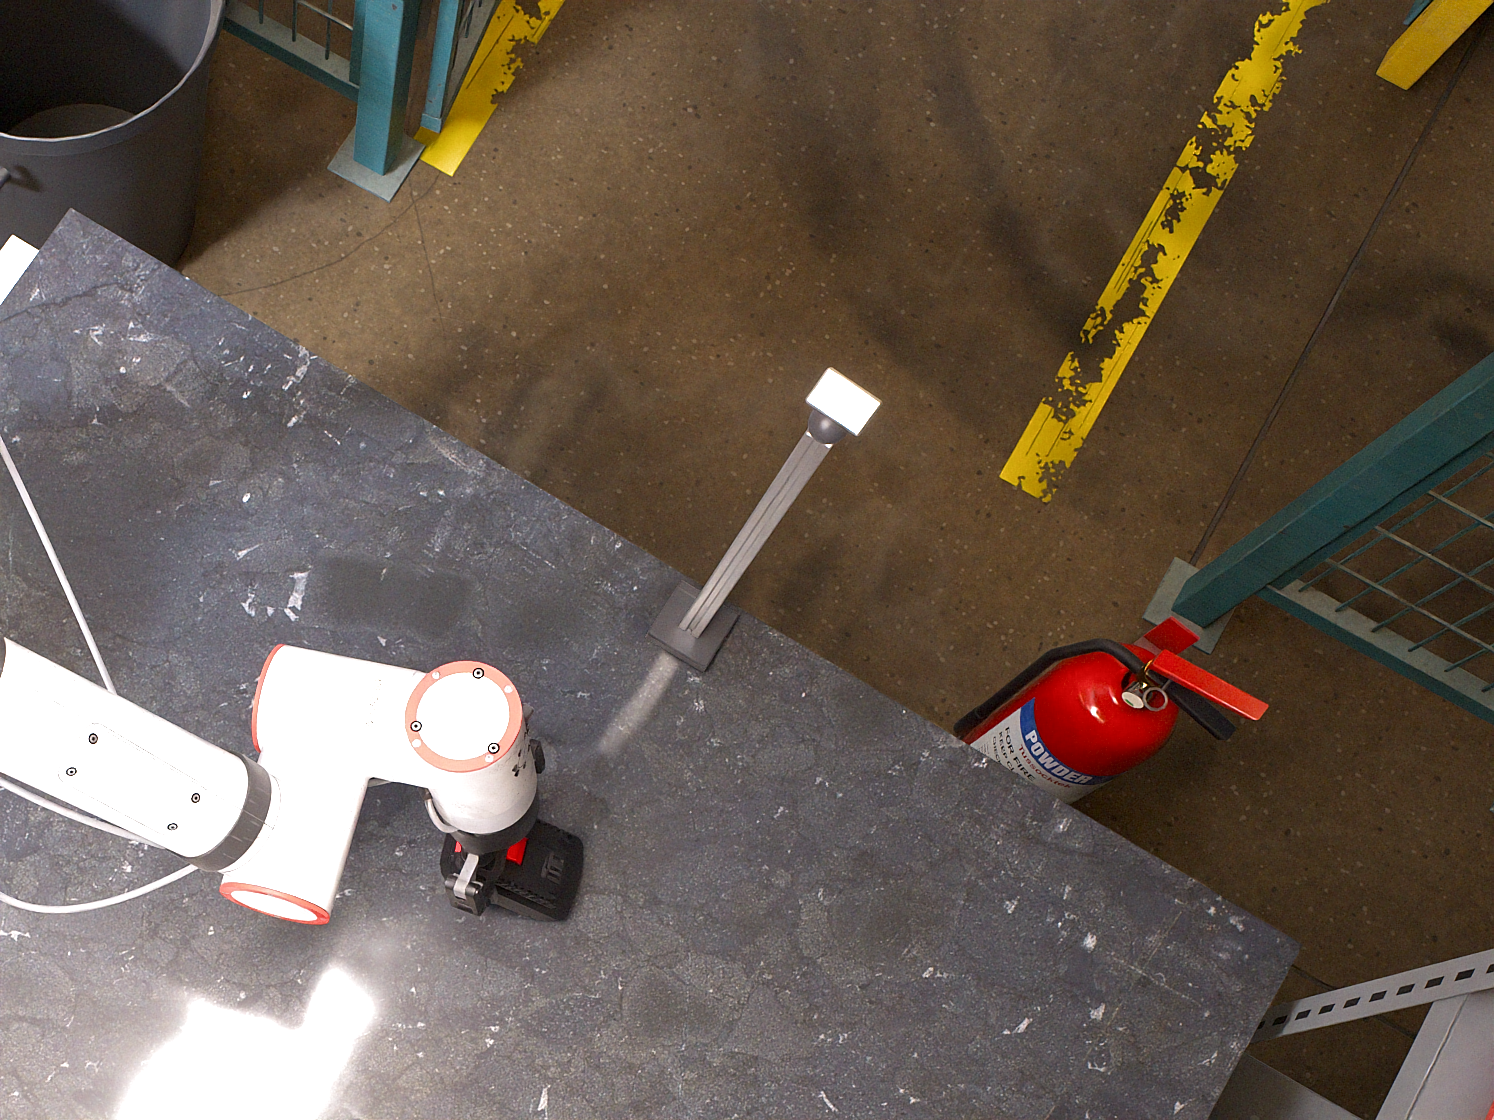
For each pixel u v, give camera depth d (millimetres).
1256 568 2327
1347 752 2486
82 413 1711
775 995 1625
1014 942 1636
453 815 1374
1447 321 2595
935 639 2507
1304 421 2567
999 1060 1618
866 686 1674
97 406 1712
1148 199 2622
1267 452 2558
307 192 2609
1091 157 2632
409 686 1304
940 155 2630
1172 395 2571
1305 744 2487
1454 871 2459
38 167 2192
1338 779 2479
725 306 2586
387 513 1698
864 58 2655
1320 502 2156
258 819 1261
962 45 2660
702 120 2635
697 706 1669
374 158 2575
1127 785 2475
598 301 2586
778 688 1673
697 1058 1615
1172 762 2481
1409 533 2540
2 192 2278
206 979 1622
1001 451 2554
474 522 1697
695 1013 1622
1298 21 2672
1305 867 2458
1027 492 2544
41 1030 1613
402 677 1311
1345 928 2445
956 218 2613
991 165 2628
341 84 2482
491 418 2554
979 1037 1621
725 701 1671
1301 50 2664
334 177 2613
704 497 2538
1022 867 1647
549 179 2617
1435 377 2580
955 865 1647
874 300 2591
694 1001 1623
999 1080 1615
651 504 2535
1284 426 2565
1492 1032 1436
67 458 1703
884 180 2622
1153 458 2555
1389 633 2357
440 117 2528
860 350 2577
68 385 1716
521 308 2582
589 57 2650
